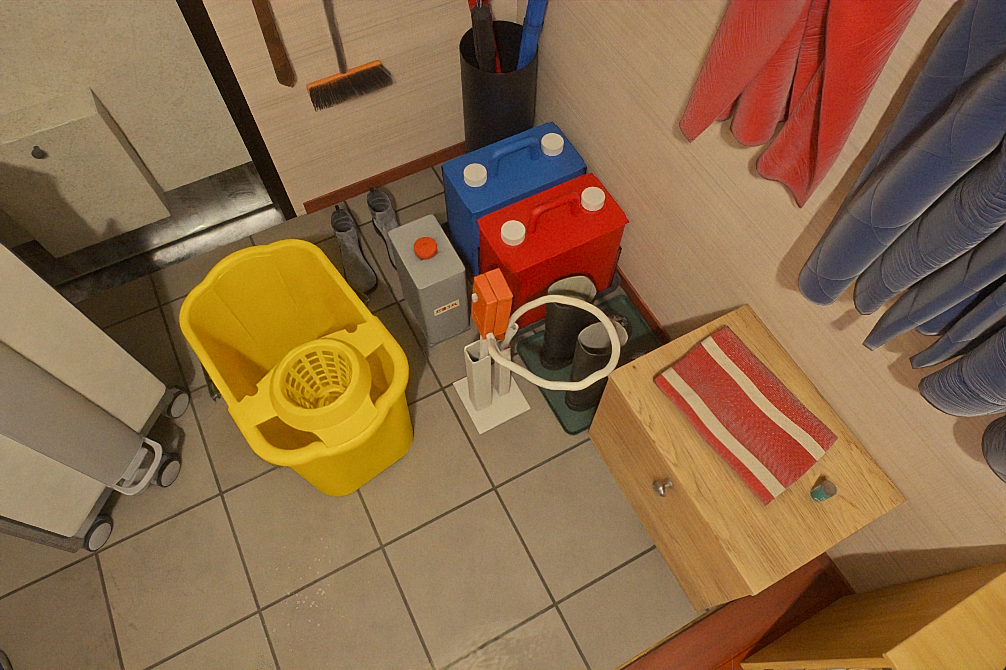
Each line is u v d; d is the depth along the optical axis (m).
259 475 1.609
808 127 0.935
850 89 0.815
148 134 1.609
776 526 1.136
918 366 0.858
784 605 1.472
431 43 1.702
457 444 1.648
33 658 1.418
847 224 0.811
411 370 1.743
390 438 1.444
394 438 1.466
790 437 1.162
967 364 0.764
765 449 1.155
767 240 1.213
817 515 1.145
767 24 0.843
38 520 1.170
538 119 1.918
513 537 1.542
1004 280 0.723
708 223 1.361
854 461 1.191
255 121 1.638
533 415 1.686
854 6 0.743
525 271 1.537
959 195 0.685
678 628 1.452
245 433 1.210
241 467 1.618
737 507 1.151
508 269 1.526
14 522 1.125
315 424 1.197
